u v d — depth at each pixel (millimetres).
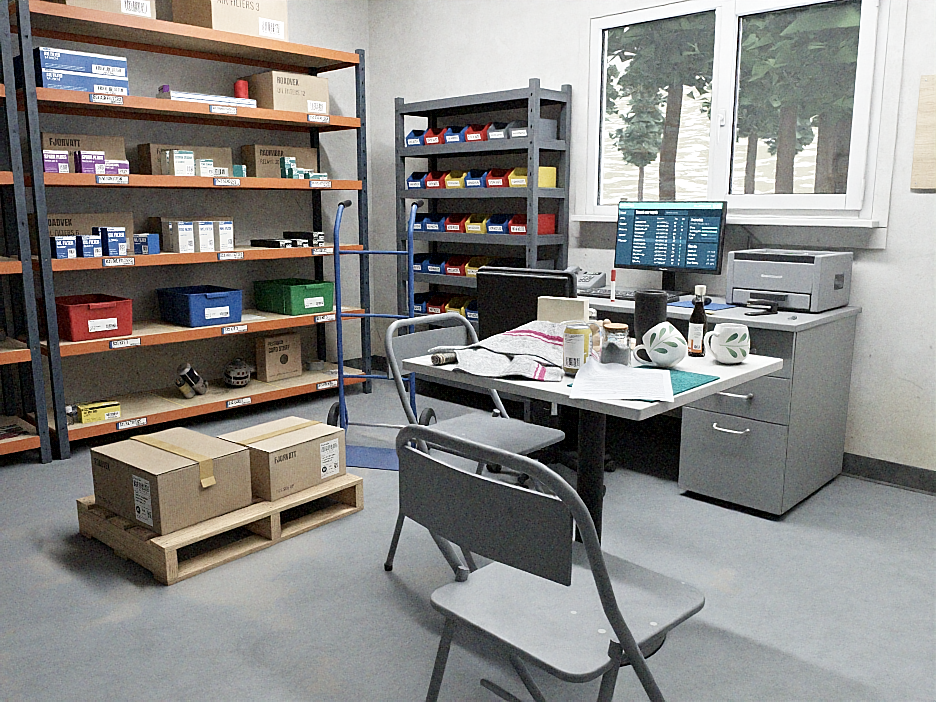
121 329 3645
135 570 2423
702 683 1852
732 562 2487
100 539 2591
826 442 3053
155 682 1850
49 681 1848
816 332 2813
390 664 1931
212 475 2500
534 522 1069
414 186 4492
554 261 4218
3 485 3153
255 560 2498
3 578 2362
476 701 1786
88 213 3720
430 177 4438
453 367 1888
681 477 3046
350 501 2910
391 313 5228
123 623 2113
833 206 3154
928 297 2980
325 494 2766
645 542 2637
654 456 3546
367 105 5084
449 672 1898
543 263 4079
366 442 3752
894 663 1927
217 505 2529
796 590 2302
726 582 2354
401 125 4467
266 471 2649
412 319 2367
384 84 4975
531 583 1402
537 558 1075
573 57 3958
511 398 4134
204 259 3847
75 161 3445
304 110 4203
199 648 1996
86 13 3302
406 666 1923
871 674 1882
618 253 3704
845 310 3015
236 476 2577
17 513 2866
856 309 3078
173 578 2333
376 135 5094
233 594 2277
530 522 1074
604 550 2576
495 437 2288
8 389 3692
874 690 1819
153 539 2357
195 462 2457
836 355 3005
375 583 2349
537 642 1211
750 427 2819
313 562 2486
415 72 4765
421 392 4758
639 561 2496
